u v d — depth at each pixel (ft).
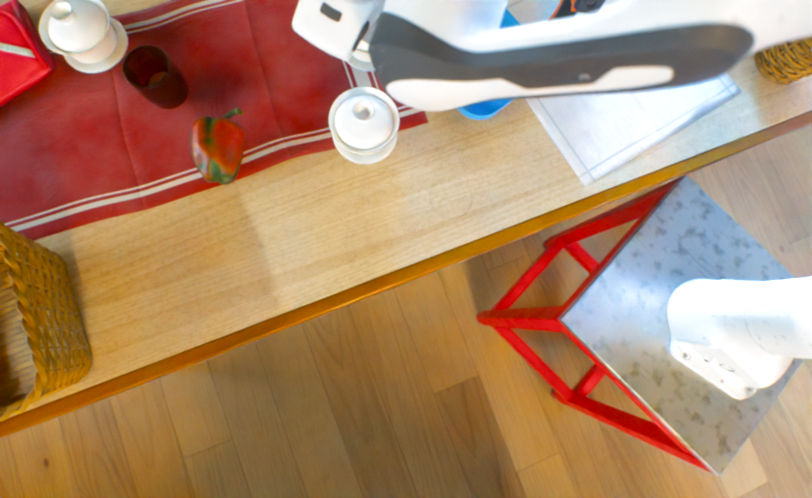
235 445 4.059
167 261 1.893
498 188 2.042
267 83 2.054
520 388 4.309
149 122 1.988
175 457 4.008
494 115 2.103
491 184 2.043
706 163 2.138
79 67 1.954
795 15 0.642
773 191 4.843
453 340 4.346
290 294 1.903
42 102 1.972
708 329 2.086
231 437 4.068
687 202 2.459
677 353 2.279
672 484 4.245
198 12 2.094
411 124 2.065
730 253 2.425
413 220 1.991
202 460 4.019
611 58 0.759
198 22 2.085
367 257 1.951
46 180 1.915
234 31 2.089
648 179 2.100
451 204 2.015
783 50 2.064
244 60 2.067
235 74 2.052
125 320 1.841
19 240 1.585
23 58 1.882
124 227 1.905
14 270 1.484
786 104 2.221
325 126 2.037
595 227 3.476
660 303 2.351
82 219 1.897
